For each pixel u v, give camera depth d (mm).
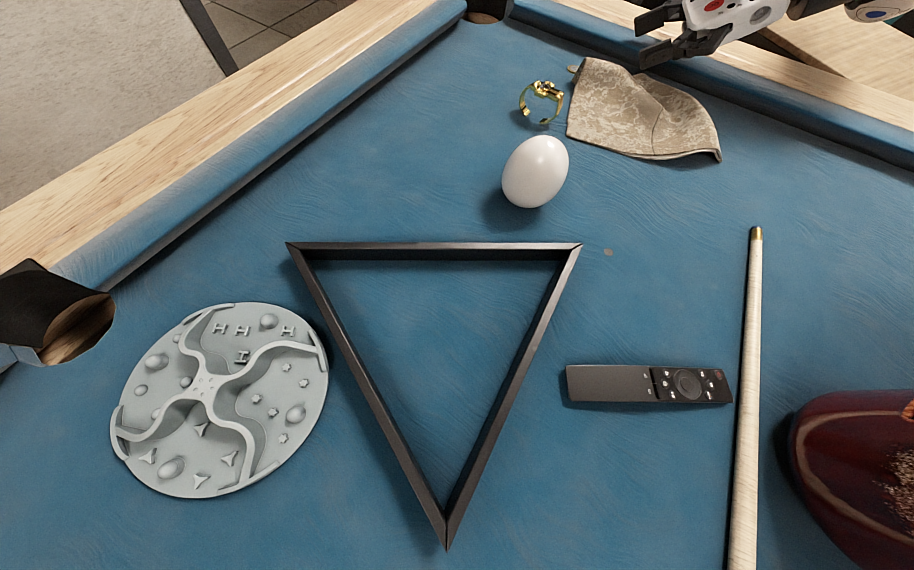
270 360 303
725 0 420
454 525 240
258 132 390
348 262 364
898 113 490
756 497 276
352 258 359
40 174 1040
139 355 307
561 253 363
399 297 350
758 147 497
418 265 369
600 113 501
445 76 523
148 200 337
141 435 255
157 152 364
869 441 237
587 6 571
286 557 250
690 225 420
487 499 275
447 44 563
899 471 217
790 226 431
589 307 359
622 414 312
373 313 340
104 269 303
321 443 285
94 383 294
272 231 376
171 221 331
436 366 320
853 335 366
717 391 316
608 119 496
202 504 261
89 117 1063
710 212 432
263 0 1944
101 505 256
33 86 927
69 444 272
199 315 316
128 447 268
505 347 333
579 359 333
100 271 302
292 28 1838
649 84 527
